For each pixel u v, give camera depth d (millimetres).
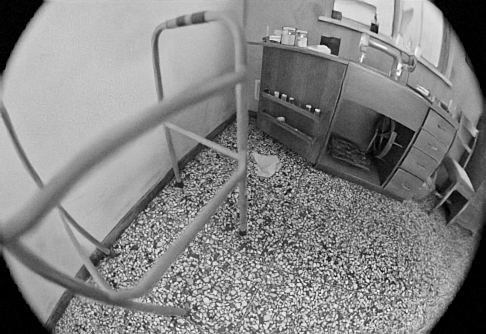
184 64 791
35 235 251
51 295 241
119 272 572
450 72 374
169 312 345
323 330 415
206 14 260
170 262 241
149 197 885
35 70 165
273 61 933
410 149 650
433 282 351
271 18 983
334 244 734
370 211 867
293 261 687
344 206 909
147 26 483
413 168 686
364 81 637
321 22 841
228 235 788
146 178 839
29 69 140
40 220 58
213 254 712
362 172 1023
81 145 443
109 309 414
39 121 249
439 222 673
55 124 315
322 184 1043
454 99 456
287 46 709
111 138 114
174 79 777
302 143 1067
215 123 1334
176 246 258
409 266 527
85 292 118
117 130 119
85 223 511
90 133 468
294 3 823
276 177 1082
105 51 386
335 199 951
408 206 858
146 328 402
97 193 561
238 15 986
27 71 135
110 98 500
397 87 542
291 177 1085
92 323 314
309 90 851
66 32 203
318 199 954
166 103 156
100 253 591
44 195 64
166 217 838
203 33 795
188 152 1132
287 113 1054
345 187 1023
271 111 1155
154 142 818
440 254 470
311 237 775
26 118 194
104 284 199
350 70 645
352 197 958
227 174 1090
